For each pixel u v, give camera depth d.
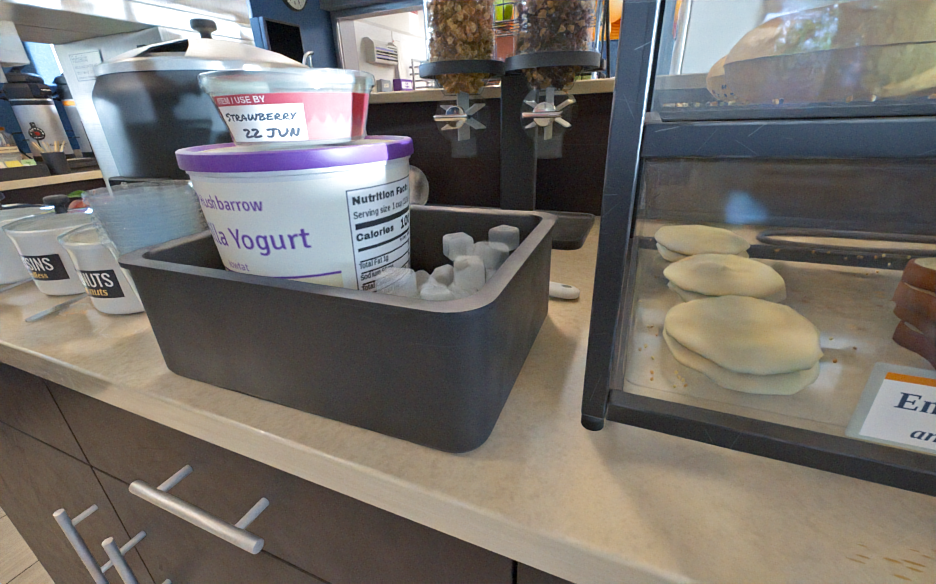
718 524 0.190
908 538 0.181
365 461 0.232
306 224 0.260
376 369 0.226
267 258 0.269
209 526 0.320
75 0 0.590
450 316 0.190
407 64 5.033
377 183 0.277
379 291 0.308
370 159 0.262
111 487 0.493
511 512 0.199
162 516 0.461
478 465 0.226
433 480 0.218
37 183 1.591
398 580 0.309
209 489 0.381
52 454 0.536
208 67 0.499
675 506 0.199
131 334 0.381
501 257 0.386
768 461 0.222
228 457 0.340
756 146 0.163
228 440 0.276
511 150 0.684
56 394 0.443
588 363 0.230
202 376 0.298
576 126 0.691
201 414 0.277
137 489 0.354
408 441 0.245
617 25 2.960
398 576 0.307
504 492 0.210
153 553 0.531
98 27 0.684
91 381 0.328
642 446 0.235
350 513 0.298
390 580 0.314
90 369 0.328
